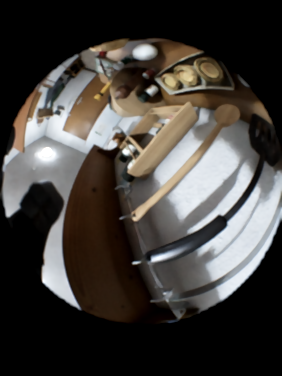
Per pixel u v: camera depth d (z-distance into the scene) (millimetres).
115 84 153
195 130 164
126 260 156
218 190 101
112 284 74
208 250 74
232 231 58
